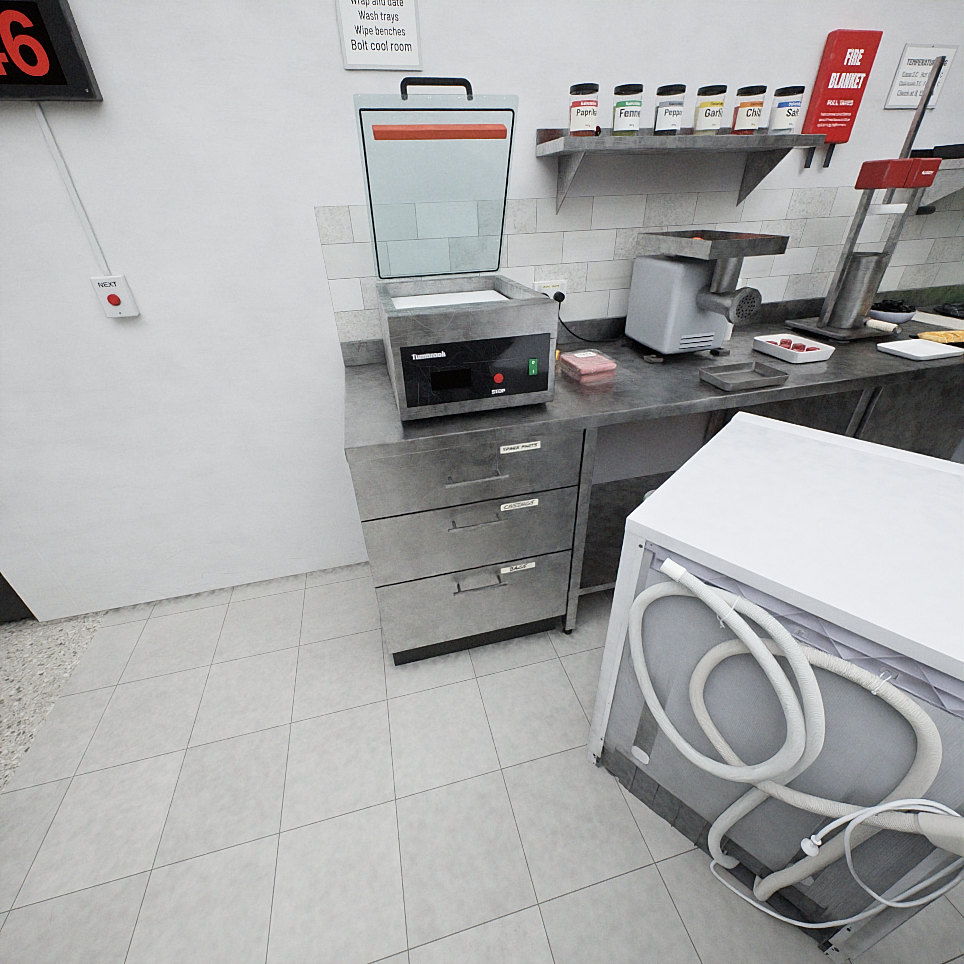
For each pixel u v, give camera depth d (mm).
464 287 1465
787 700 698
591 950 979
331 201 1351
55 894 1088
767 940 983
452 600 1422
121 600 1854
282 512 1831
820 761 770
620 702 1081
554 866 1103
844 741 725
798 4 1387
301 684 1542
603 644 1641
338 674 1571
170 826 1200
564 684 1512
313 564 1996
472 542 1322
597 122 1415
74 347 1378
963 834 605
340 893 1073
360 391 1374
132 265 1312
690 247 1291
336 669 1588
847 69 1474
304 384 1599
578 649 1626
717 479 942
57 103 1116
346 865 1118
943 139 1717
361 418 1203
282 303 1455
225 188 1276
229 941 1009
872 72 1536
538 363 1149
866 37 1440
